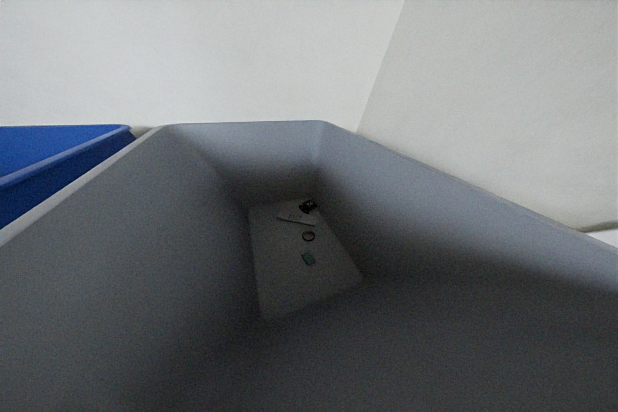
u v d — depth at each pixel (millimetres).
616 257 81
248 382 134
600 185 134
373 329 154
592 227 143
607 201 133
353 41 253
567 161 145
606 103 121
